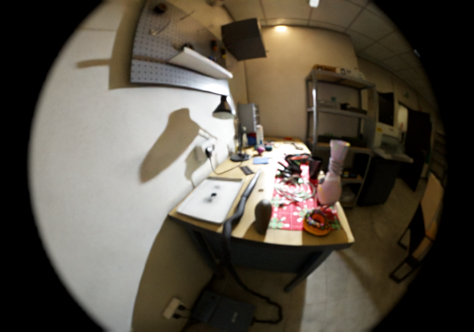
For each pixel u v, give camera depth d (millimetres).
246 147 1227
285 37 972
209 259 608
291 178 577
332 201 324
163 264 364
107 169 210
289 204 439
